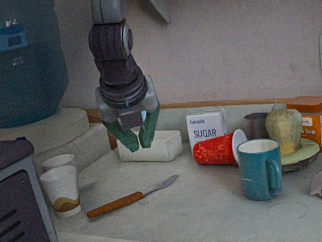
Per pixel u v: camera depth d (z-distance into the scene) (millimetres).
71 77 1173
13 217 330
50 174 786
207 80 1096
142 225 723
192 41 1060
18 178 335
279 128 833
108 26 495
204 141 946
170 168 967
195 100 1126
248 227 688
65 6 1085
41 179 758
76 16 1091
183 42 1065
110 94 562
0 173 319
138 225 724
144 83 596
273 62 1041
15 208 332
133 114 586
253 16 1003
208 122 992
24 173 341
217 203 779
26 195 344
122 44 500
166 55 1089
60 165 812
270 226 686
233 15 1012
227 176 893
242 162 750
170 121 1135
